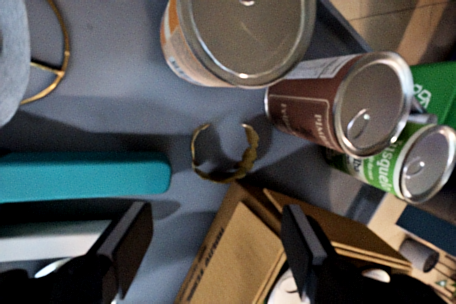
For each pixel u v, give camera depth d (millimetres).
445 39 1544
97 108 178
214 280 188
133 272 93
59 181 155
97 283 65
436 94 998
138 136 195
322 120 159
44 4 150
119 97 182
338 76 148
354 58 150
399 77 161
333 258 76
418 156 197
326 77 157
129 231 89
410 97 168
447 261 2575
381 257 196
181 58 136
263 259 156
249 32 114
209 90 206
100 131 184
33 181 149
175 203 225
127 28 170
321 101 157
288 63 127
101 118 181
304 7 121
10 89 92
